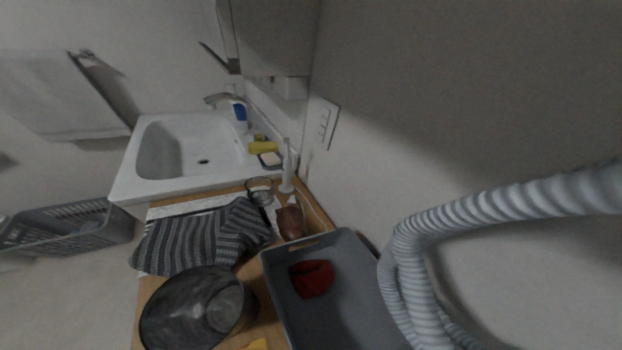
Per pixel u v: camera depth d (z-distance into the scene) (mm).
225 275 282
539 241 154
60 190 1112
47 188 1075
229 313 336
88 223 1181
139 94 847
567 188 66
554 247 148
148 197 512
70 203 1083
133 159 625
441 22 165
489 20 139
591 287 137
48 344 813
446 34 165
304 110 449
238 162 857
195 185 542
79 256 1113
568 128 124
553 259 150
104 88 789
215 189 576
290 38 315
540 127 134
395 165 262
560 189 68
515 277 178
